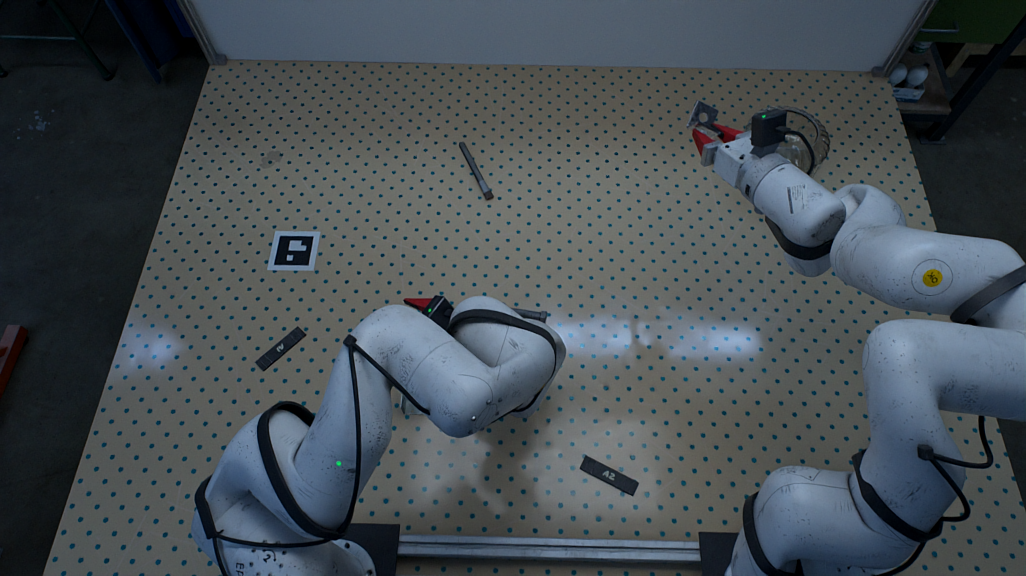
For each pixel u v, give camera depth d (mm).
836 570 743
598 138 1483
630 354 1244
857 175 1437
